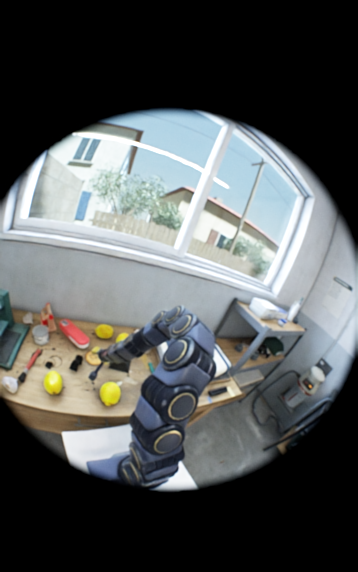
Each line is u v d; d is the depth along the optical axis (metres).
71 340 0.653
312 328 1.379
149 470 0.123
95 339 0.747
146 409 0.160
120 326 0.915
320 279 1.341
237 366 0.930
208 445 1.034
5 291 0.449
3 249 0.472
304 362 1.371
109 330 0.760
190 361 0.177
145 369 0.698
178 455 0.149
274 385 1.665
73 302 0.755
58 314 0.758
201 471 0.762
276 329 0.860
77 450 0.291
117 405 0.486
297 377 1.395
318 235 1.048
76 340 0.628
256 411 1.510
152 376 0.201
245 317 0.961
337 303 1.101
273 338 1.440
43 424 0.611
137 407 0.177
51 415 0.444
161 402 0.149
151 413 0.150
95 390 0.506
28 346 0.513
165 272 0.828
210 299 1.017
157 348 0.805
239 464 0.825
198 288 0.943
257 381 1.376
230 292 1.039
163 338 0.338
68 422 0.732
